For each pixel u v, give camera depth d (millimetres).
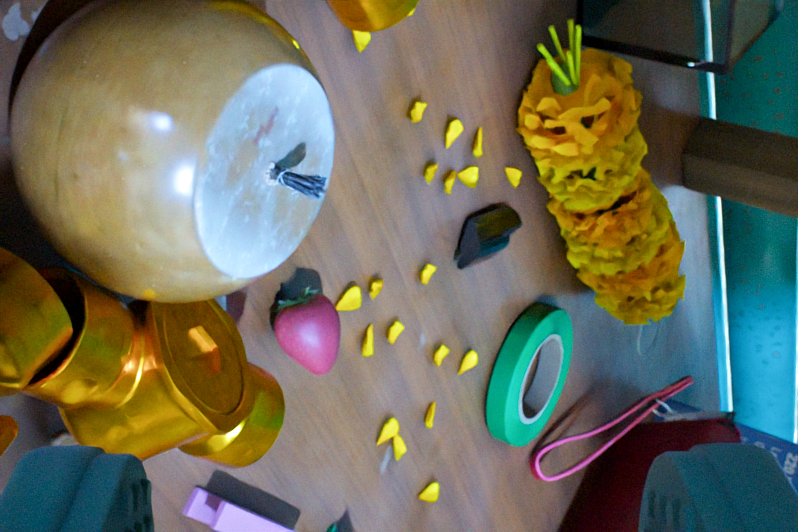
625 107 536
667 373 898
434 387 559
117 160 265
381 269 485
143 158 264
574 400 734
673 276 658
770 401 1303
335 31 412
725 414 762
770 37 891
